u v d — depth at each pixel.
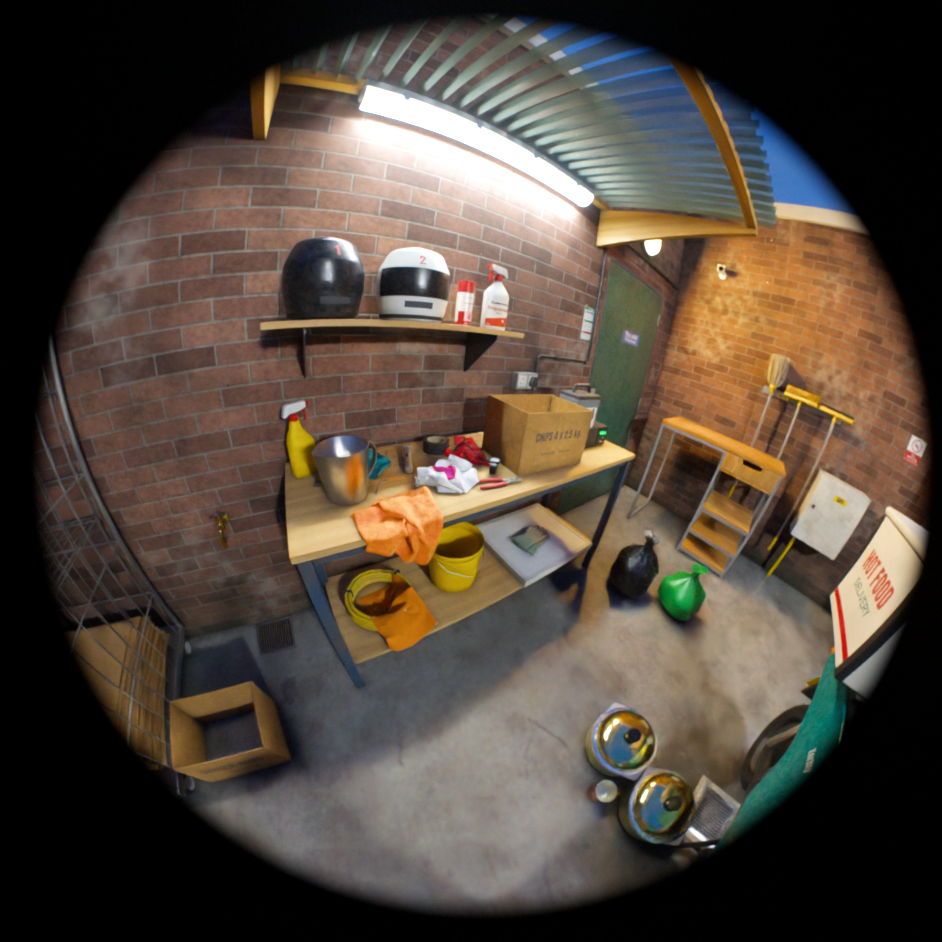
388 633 0.991
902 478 0.763
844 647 0.356
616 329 1.780
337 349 0.906
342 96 0.425
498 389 1.420
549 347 1.493
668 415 2.513
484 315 1.042
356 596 1.201
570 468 1.198
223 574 0.931
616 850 0.412
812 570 1.433
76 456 0.382
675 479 2.558
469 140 0.687
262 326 0.561
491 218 0.969
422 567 1.439
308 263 0.549
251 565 1.008
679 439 2.459
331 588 1.210
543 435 1.055
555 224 1.140
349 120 0.495
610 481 2.767
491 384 1.381
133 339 0.450
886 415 0.843
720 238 1.590
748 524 1.640
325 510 0.747
